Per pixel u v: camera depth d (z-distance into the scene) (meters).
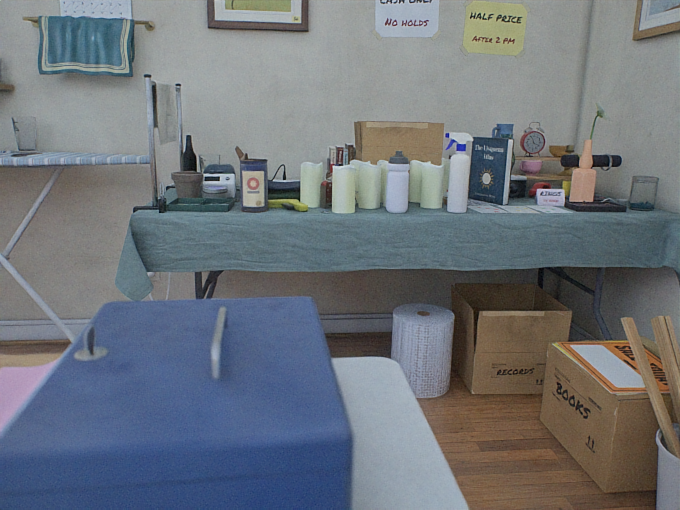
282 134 2.452
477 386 2.143
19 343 2.521
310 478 0.373
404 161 1.780
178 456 0.356
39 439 0.359
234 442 0.362
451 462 1.722
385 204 1.938
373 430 0.559
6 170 2.368
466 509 0.450
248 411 0.397
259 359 0.482
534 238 1.844
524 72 2.498
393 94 2.461
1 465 0.341
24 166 2.013
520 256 1.856
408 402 0.615
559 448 1.806
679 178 1.927
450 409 2.035
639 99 2.138
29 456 0.344
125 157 2.124
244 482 0.367
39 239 2.450
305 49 2.378
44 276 2.490
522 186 2.233
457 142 1.809
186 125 2.401
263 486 0.370
